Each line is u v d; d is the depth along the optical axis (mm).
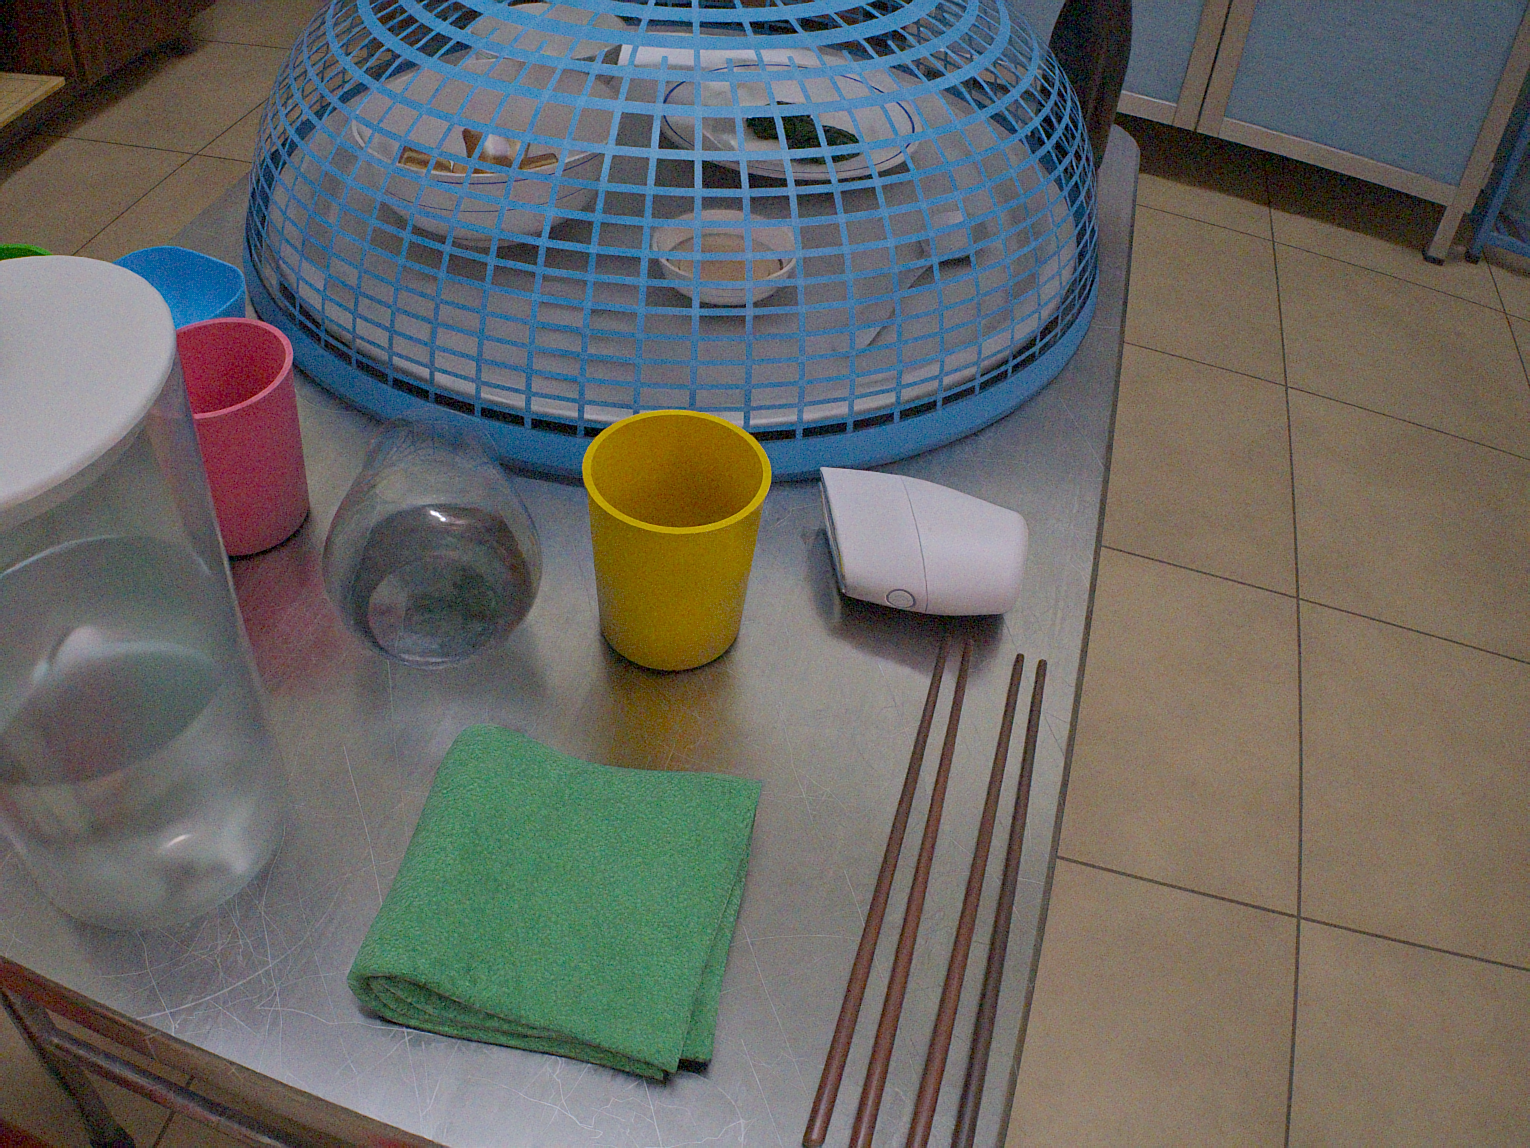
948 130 631
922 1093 430
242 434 538
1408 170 1740
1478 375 1632
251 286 732
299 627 565
